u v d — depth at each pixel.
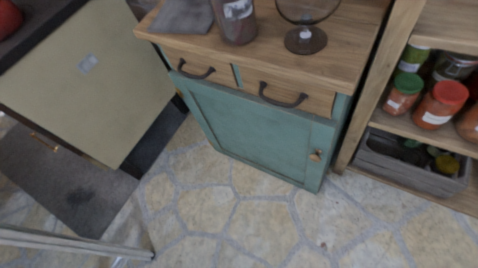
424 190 0.916
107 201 1.273
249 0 0.439
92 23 0.851
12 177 1.473
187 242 1.098
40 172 1.453
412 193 0.942
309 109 0.574
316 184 0.912
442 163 0.851
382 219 1.003
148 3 1.291
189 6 0.605
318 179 0.862
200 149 1.334
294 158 0.835
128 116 1.120
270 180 1.174
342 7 0.512
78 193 1.330
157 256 1.092
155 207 1.211
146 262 1.088
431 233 0.948
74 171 1.411
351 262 0.948
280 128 0.706
